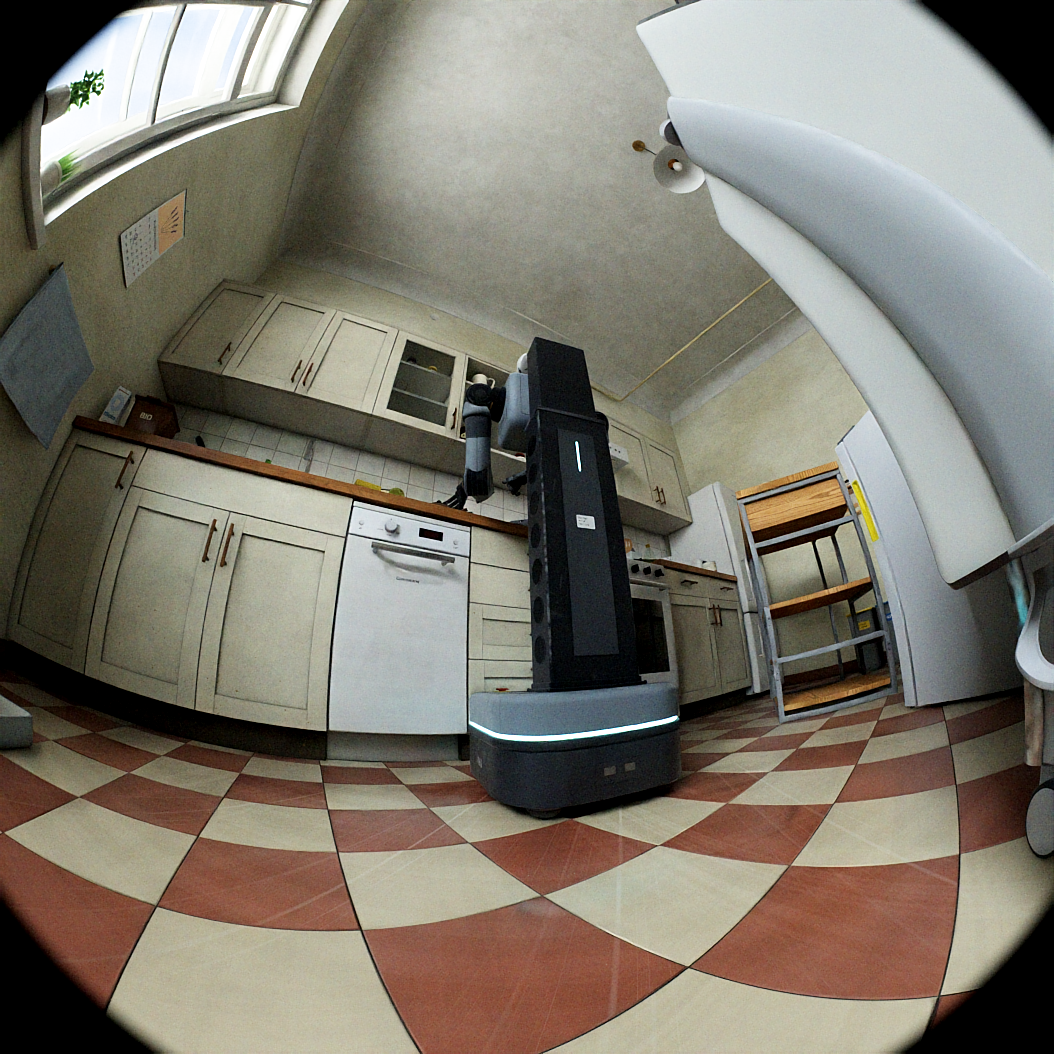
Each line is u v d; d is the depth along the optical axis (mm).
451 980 125
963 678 393
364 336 1778
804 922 119
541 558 799
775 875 211
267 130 809
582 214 2092
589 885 287
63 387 439
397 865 322
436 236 2213
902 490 656
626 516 2711
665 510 2673
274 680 821
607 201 1981
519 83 1170
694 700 1695
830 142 89
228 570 848
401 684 1018
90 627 511
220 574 830
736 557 2446
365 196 1810
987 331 58
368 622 1041
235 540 890
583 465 922
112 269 484
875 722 608
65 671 421
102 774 216
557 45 904
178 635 696
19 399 259
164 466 801
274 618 890
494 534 1431
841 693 953
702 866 283
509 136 1532
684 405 3940
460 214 2066
